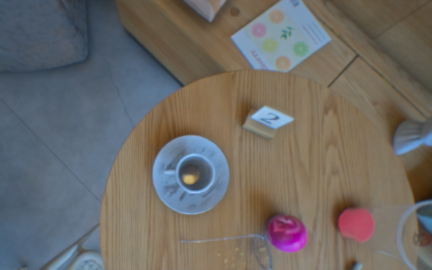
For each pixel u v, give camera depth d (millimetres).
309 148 407
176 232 402
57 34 931
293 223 343
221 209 403
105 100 1175
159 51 1024
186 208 388
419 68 702
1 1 737
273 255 398
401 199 401
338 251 397
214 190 392
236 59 739
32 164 1162
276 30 737
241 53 740
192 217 403
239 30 744
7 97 1181
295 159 406
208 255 399
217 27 745
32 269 1135
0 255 1140
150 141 410
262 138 409
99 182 1154
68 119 1172
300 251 398
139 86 1177
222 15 747
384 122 724
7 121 1175
